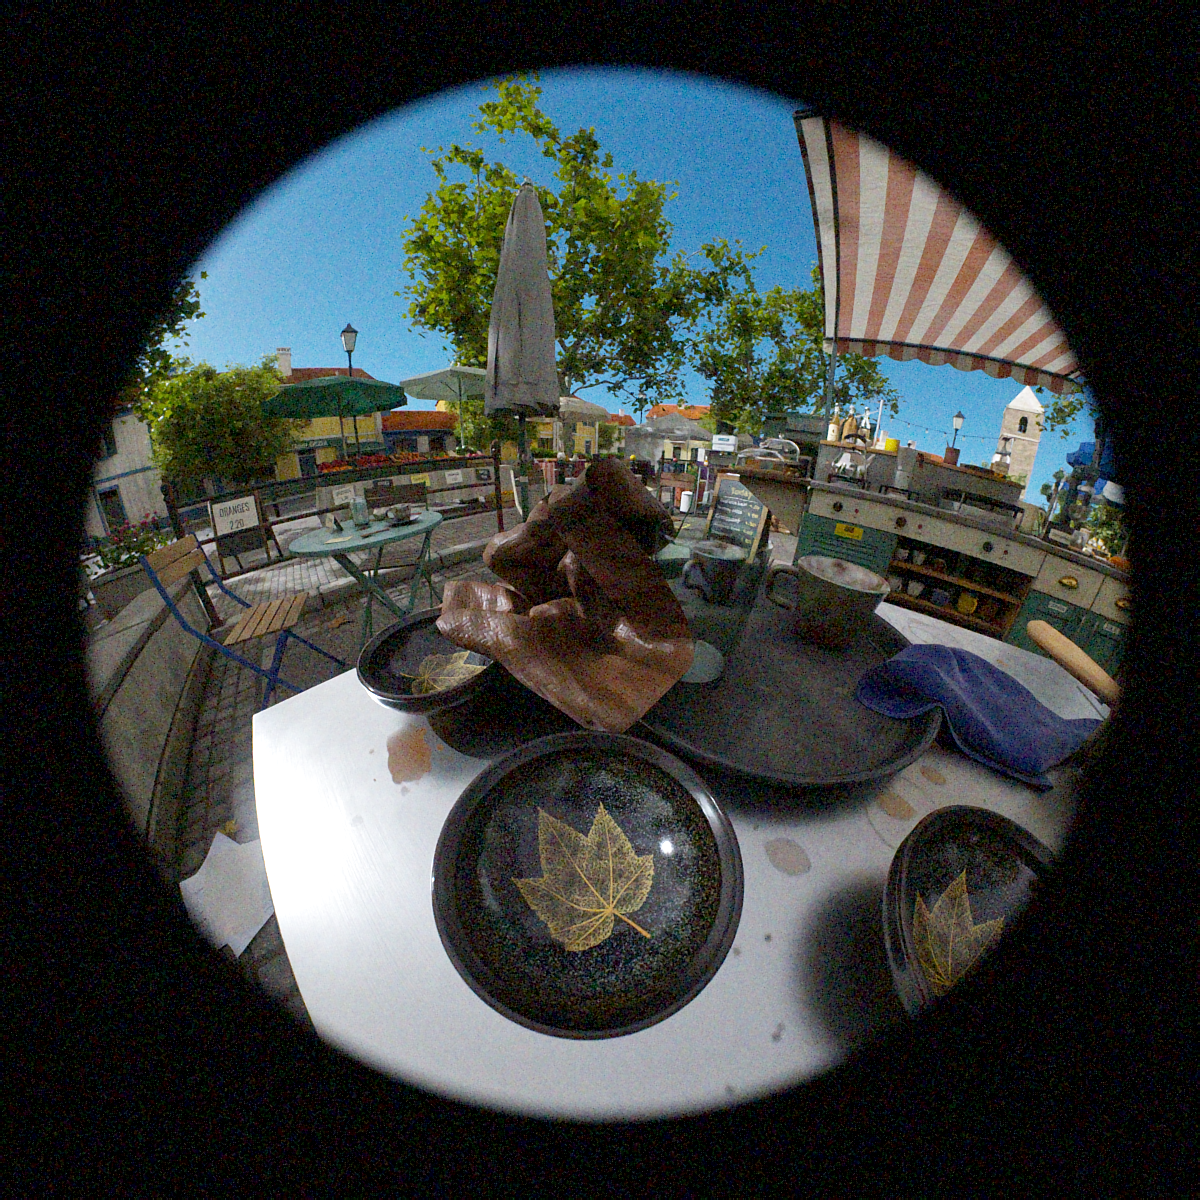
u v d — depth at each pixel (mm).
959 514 859
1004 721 117
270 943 292
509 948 57
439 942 65
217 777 603
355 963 51
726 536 2448
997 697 132
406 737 145
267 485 1340
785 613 283
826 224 699
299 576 2019
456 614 145
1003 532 687
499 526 2996
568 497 134
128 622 577
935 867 63
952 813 66
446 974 56
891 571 1230
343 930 59
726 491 2414
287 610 901
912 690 148
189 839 389
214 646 624
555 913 73
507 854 86
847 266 893
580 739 114
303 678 1149
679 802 99
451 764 134
